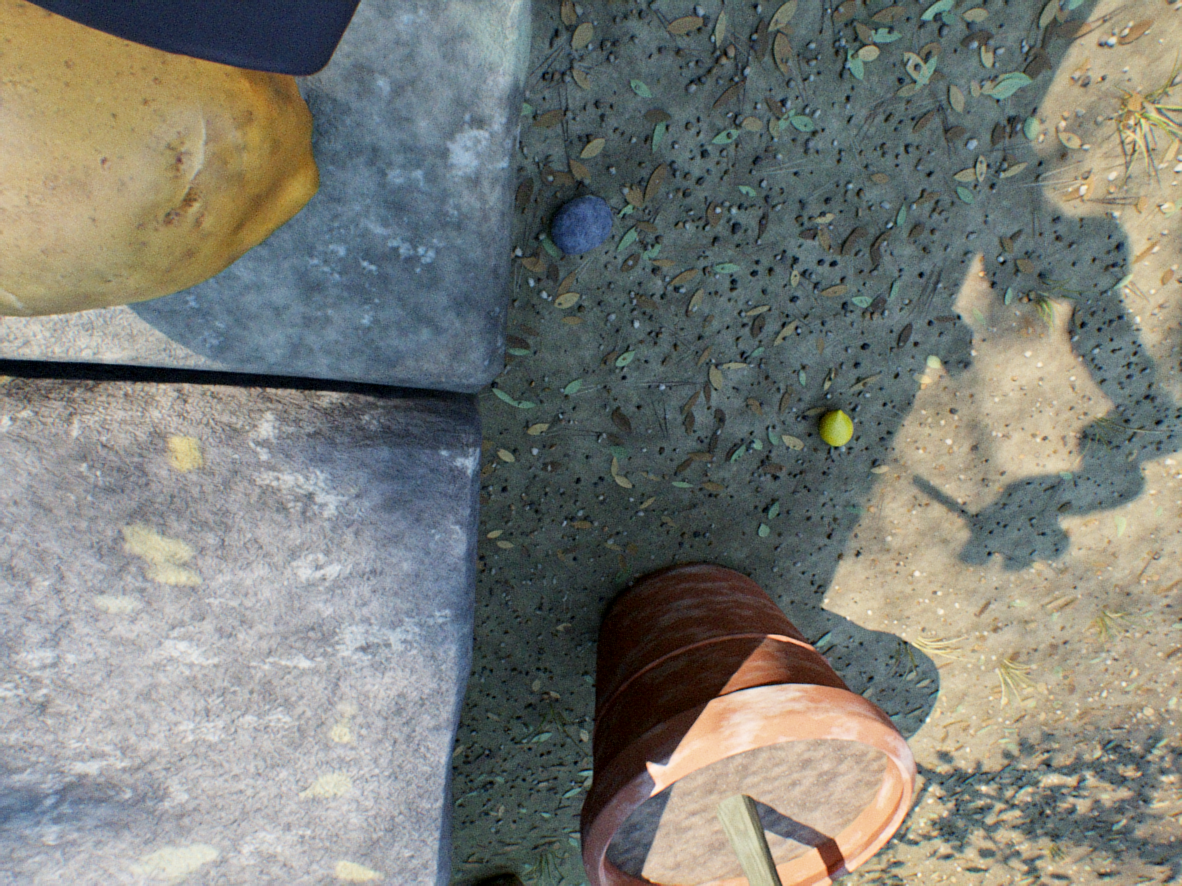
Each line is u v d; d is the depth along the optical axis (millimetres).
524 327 1066
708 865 1256
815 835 1266
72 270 189
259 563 335
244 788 419
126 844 423
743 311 1118
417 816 467
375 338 287
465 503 340
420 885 511
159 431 294
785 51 929
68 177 174
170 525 315
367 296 277
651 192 995
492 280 285
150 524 313
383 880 499
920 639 1673
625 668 1216
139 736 380
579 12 859
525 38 247
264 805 431
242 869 460
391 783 443
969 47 971
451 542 351
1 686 345
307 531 331
